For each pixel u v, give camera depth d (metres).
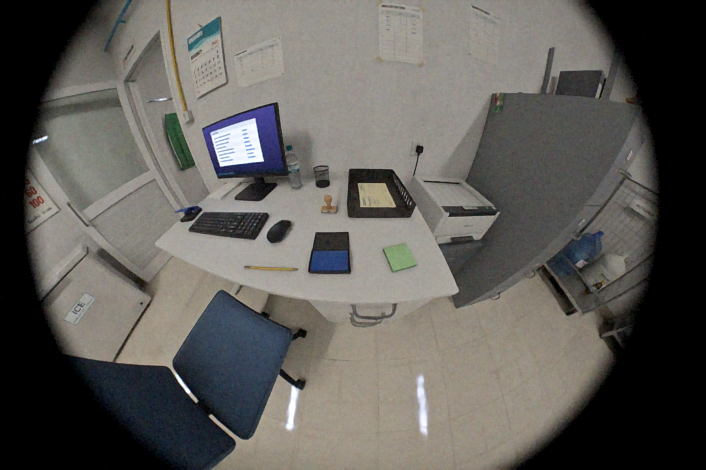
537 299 0.424
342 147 0.697
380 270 0.320
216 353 0.240
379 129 0.625
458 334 0.512
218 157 0.561
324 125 0.632
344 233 0.429
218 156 0.558
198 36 0.260
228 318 0.356
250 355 0.270
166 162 0.983
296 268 0.331
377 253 0.364
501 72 0.307
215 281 0.857
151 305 0.470
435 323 0.615
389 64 0.432
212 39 0.295
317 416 0.249
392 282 0.289
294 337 0.564
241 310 0.400
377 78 0.478
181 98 0.453
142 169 0.687
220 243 0.387
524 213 0.324
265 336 0.336
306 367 0.471
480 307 0.601
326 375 0.439
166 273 0.778
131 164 0.554
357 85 0.507
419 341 0.547
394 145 0.665
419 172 0.741
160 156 0.817
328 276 0.313
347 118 0.605
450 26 0.258
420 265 0.317
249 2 0.220
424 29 0.300
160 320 0.420
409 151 0.675
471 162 0.651
